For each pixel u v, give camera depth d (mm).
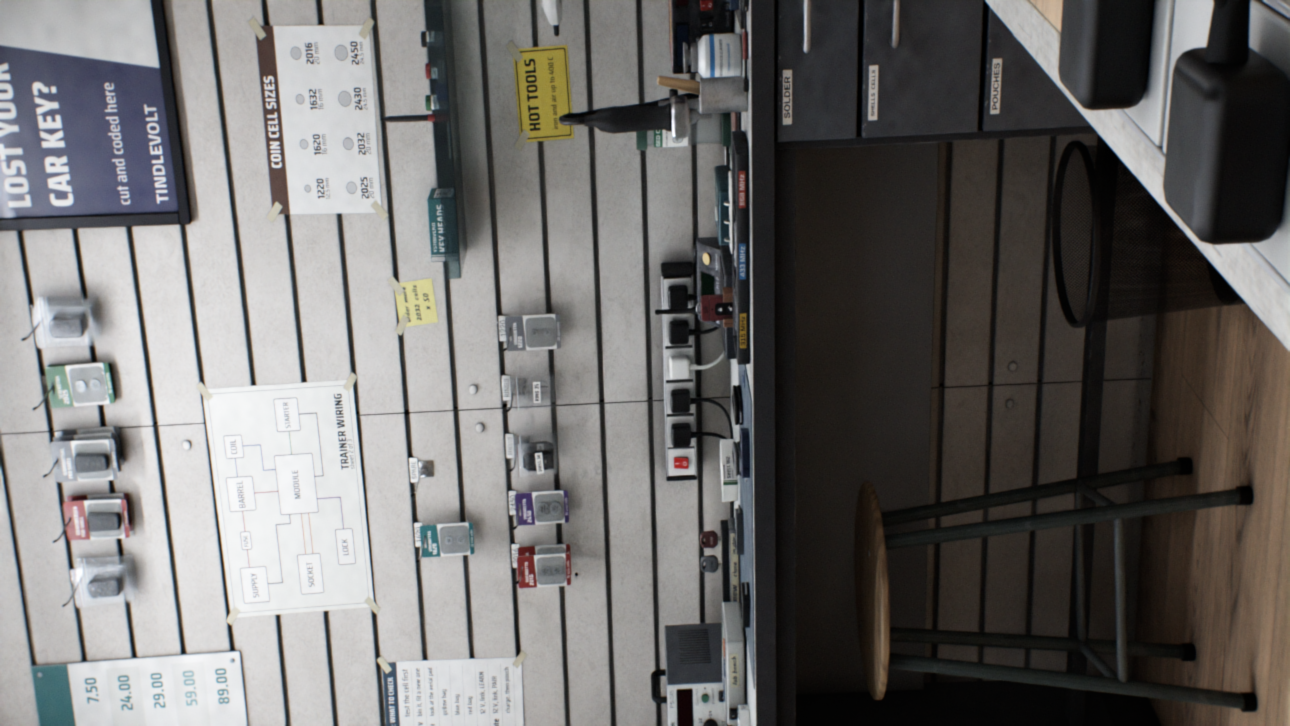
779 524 2729
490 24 3019
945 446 3311
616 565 3375
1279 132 445
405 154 3091
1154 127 562
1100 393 3064
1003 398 3281
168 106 3039
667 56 3047
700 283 3063
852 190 3059
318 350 3209
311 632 3402
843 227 3081
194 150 3079
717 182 2892
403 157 3093
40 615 3369
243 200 3111
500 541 3350
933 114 2494
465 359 3224
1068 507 3360
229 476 3286
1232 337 2844
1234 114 443
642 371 3242
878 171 3049
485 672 3443
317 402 3243
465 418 3263
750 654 2847
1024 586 3414
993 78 2479
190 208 3114
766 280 2551
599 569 3376
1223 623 2940
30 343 3189
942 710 3338
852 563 3303
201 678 3421
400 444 3277
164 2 2994
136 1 2984
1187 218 461
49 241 3127
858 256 3100
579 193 3124
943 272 3206
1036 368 3263
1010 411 3290
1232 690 2913
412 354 3217
